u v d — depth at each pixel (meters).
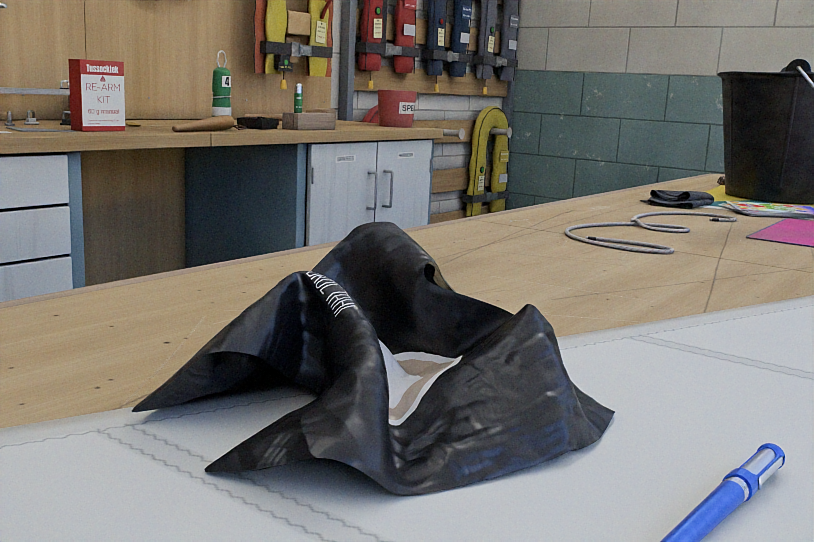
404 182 2.894
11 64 2.252
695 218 1.448
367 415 0.418
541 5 4.336
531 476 0.440
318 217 2.558
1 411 0.491
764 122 1.696
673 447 0.486
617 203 1.601
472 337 0.578
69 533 0.364
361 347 0.458
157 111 2.659
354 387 0.431
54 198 1.834
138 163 2.637
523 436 0.455
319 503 0.401
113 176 2.571
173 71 2.683
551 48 4.338
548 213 1.421
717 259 1.079
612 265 1.007
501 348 0.501
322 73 3.089
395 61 3.549
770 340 0.718
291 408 0.516
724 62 3.831
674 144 4.025
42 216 1.818
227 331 0.479
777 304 0.849
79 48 2.405
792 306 0.844
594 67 4.212
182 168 2.781
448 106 4.048
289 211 2.518
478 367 0.495
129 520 0.377
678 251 1.124
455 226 1.238
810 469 0.466
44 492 0.399
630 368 0.625
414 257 0.572
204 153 2.714
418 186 2.967
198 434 0.472
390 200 2.786
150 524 0.375
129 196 2.631
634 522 0.398
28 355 0.589
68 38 2.372
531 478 0.438
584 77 4.252
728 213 1.536
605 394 0.567
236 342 0.473
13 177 1.750
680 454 0.477
